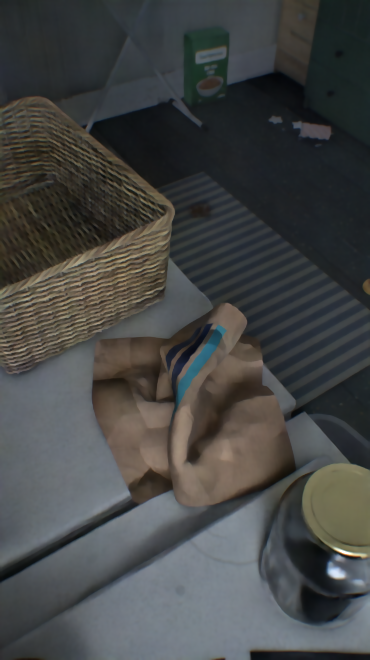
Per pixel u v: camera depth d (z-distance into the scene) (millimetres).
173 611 547
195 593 558
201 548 588
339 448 1505
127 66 2951
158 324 830
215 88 3139
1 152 964
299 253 2321
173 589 561
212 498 634
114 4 2703
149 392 733
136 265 754
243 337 789
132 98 3076
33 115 962
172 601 553
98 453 687
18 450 689
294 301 2136
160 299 852
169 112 3118
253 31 3223
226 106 3171
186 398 639
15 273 893
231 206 2532
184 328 749
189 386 643
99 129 2988
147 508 641
